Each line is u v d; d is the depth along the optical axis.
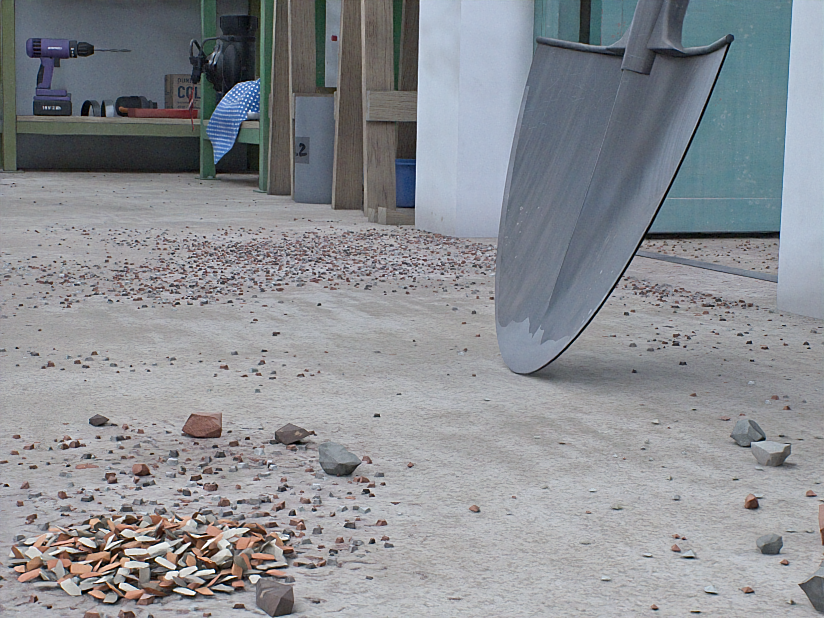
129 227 2.561
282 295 1.637
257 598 0.600
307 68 3.498
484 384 1.112
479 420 0.978
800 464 0.870
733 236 2.656
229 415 0.977
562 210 1.213
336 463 0.816
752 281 1.892
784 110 2.596
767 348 1.318
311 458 0.859
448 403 1.034
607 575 0.649
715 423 0.985
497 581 0.637
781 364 1.236
